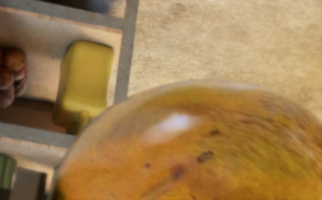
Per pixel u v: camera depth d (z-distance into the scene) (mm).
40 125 2797
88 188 166
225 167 154
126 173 160
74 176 170
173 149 158
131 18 2339
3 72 2428
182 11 2459
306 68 2729
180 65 2800
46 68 2576
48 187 2471
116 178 161
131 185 159
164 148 159
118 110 173
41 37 2382
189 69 2822
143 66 2835
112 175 162
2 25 2334
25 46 2446
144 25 2562
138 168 159
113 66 2518
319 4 2343
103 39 2357
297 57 2662
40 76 2637
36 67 2576
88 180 166
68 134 2393
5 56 2428
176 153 157
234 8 2413
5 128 2141
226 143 156
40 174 177
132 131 165
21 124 2781
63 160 180
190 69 2821
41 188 173
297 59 2675
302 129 162
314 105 3001
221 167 154
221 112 161
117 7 2473
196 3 2407
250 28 2515
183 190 155
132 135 164
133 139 163
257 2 2368
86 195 166
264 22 2472
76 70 2328
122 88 2259
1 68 2433
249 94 167
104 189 163
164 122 162
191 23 2522
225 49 2660
